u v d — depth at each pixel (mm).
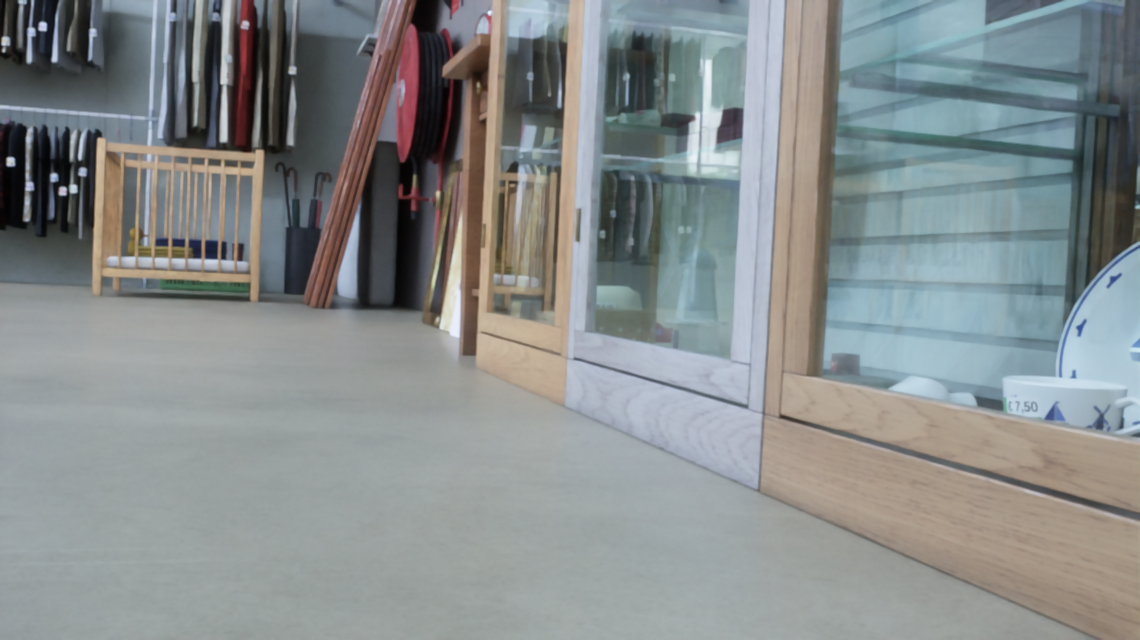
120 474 978
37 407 1376
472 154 2600
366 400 1629
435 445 1236
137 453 1088
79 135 7079
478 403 1662
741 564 770
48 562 685
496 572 718
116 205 6073
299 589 658
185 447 1138
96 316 3546
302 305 5477
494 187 2203
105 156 5389
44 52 6849
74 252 7450
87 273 7481
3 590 623
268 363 2160
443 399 1692
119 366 1951
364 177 5172
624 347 1421
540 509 921
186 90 7387
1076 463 652
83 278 7475
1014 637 629
